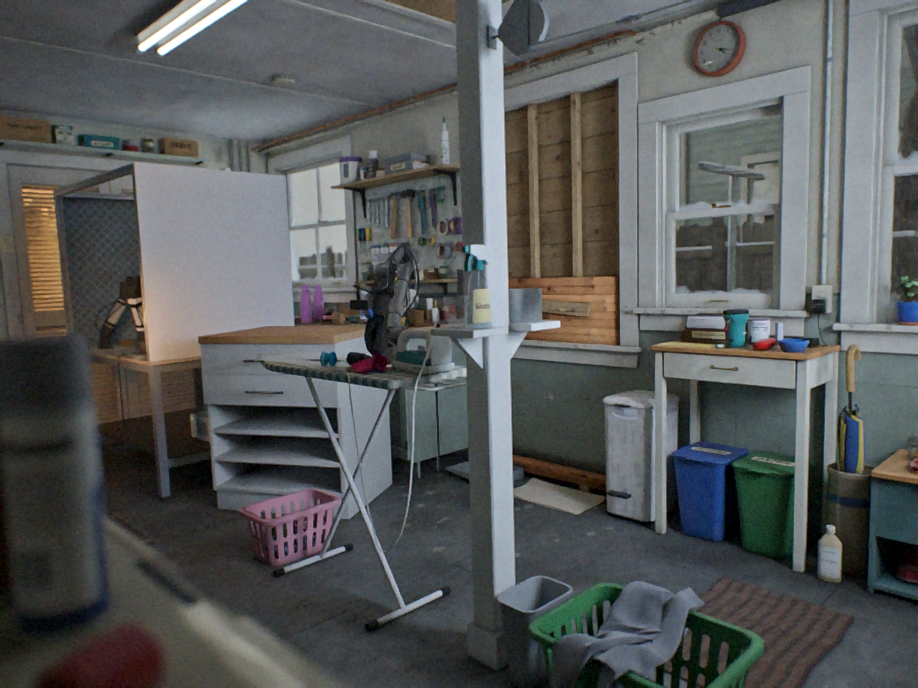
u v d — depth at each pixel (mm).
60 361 509
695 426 3260
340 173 4845
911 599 2419
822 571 2580
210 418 3538
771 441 3062
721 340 3002
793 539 2662
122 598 585
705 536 2996
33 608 516
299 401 3348
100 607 543
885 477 2383
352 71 3917
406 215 4663
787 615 2326
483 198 1935
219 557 2984
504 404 2040
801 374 2580
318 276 5623
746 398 3124
